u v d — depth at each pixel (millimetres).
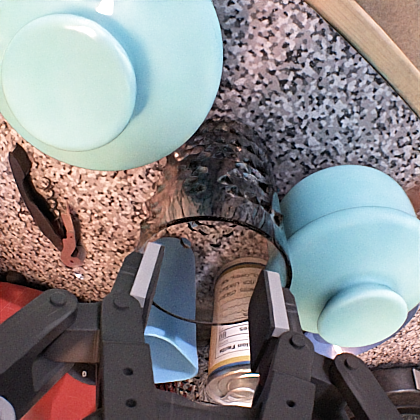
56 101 144
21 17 139
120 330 106
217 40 153
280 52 217
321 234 214
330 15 199
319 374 116
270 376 102
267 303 137
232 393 282
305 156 262
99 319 115
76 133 152
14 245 342
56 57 132
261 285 153
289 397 92
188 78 159
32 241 336
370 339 232
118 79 136
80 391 313
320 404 116
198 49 152
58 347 109
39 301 107
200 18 145
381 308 211
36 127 150
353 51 212
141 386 85
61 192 296
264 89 233
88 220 314
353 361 114
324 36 208
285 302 147
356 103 233
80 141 154
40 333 96
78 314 114
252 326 151
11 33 144
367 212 207
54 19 122
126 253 335
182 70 156
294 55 218
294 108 240
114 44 128
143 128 172
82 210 307
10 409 81
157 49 147
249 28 210
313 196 241
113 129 149
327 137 251
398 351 418
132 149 182
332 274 222
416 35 1008
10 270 367
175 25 144
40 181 291
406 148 250
